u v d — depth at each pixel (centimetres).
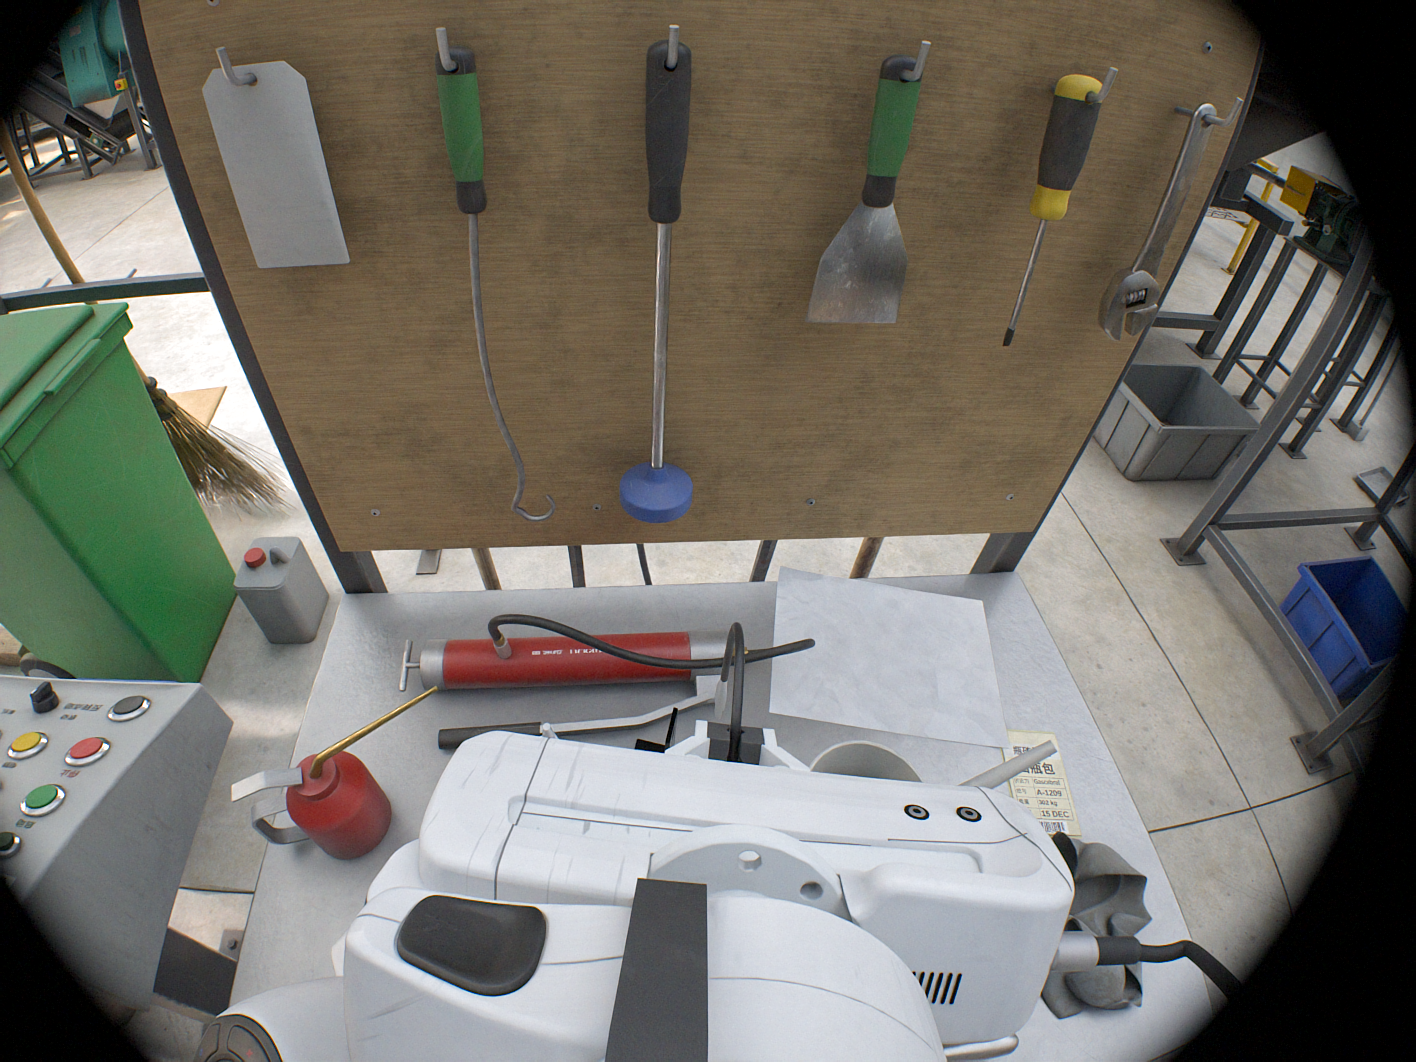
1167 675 174.0
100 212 419.2
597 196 50.3
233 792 53.3
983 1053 48.1
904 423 68.0
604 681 74.5
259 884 59.1
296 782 54.9
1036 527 85.7
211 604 171.1
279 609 164.6
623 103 45.7
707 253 54.0
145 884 52.9
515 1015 10.7
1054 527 216.0
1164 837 141.1
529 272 54.2
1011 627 84.2
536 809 19.8
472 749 22.3
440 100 41.2
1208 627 186.1
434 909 13.1
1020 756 56.2
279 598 161.6
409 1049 11.6
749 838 16.8
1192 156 45.6
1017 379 64.8
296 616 167.9
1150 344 311.7
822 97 46.1
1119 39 43.0
